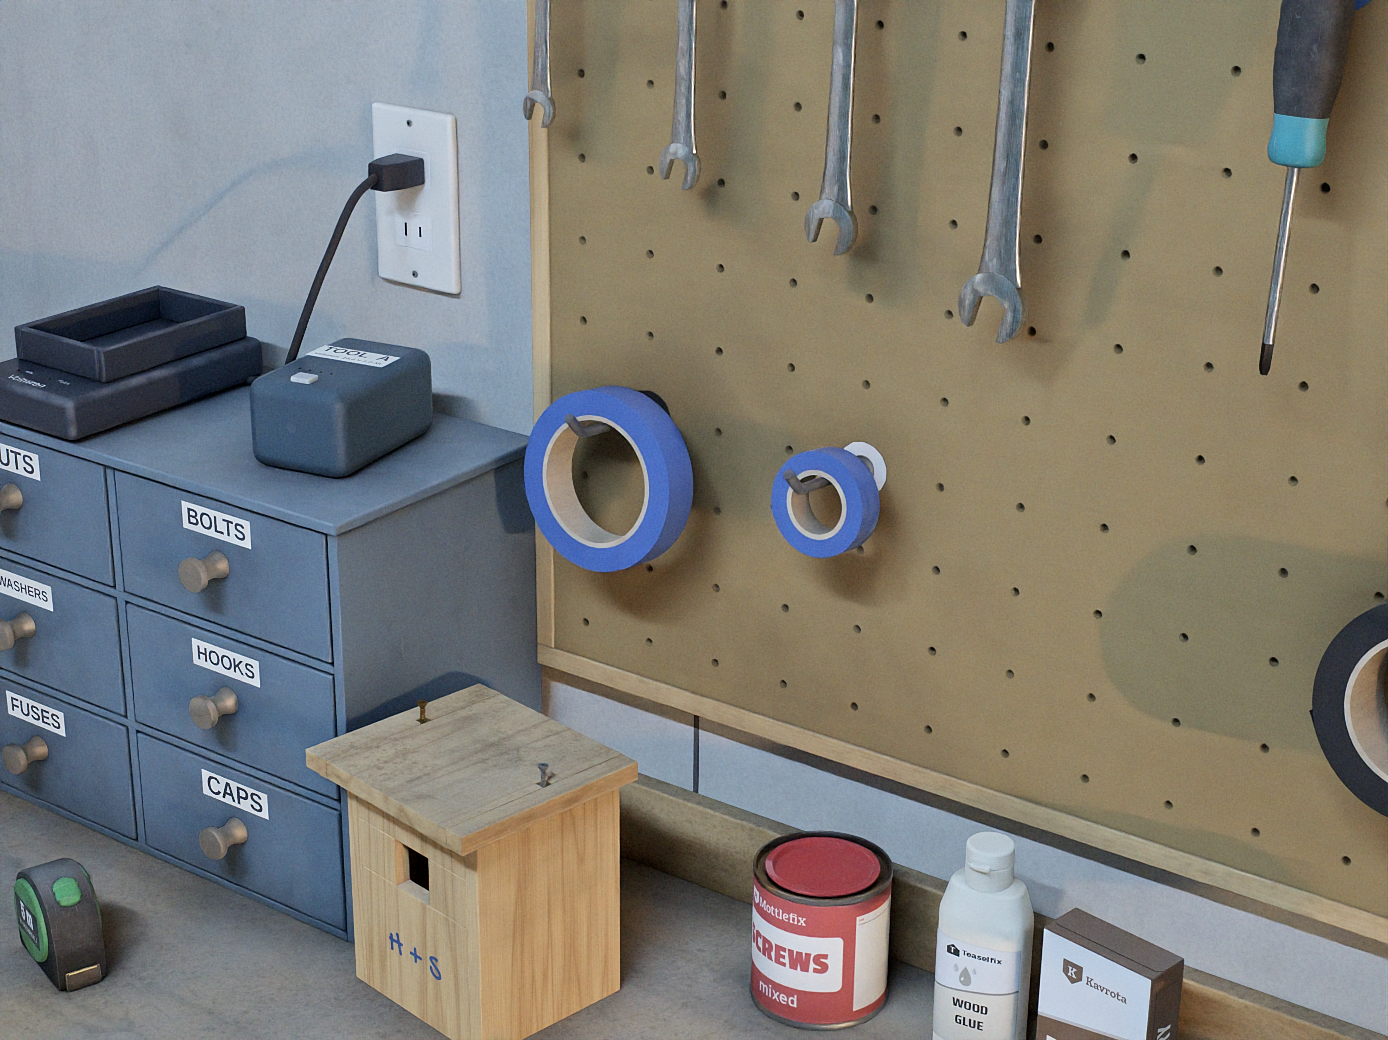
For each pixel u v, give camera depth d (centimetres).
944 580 138.9
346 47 158.0
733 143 138.7
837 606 144.2
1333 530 123.4
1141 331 126.5
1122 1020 131.1
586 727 163.4
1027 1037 142.8
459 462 150.7
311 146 162.6
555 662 159.6
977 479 135.5
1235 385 124.2
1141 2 121.1
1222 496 126.6
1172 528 128.9
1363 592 123.4
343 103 159.6
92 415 153.2
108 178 176.1
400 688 149.5
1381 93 115.1
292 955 150.6
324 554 142.4
